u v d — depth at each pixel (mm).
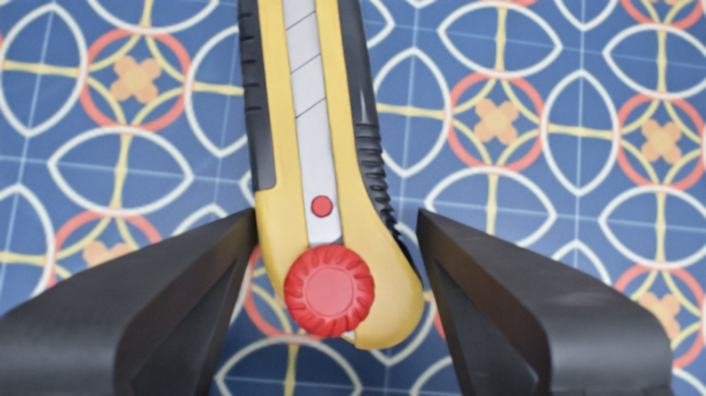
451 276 116
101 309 75
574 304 79
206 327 113
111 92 154
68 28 155
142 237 149
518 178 162
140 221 150
